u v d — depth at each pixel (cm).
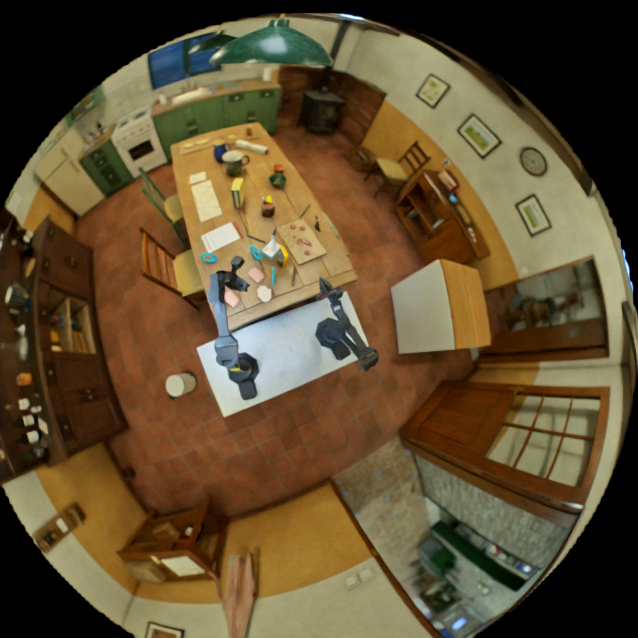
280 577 78.6
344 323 99.8
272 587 70.5
